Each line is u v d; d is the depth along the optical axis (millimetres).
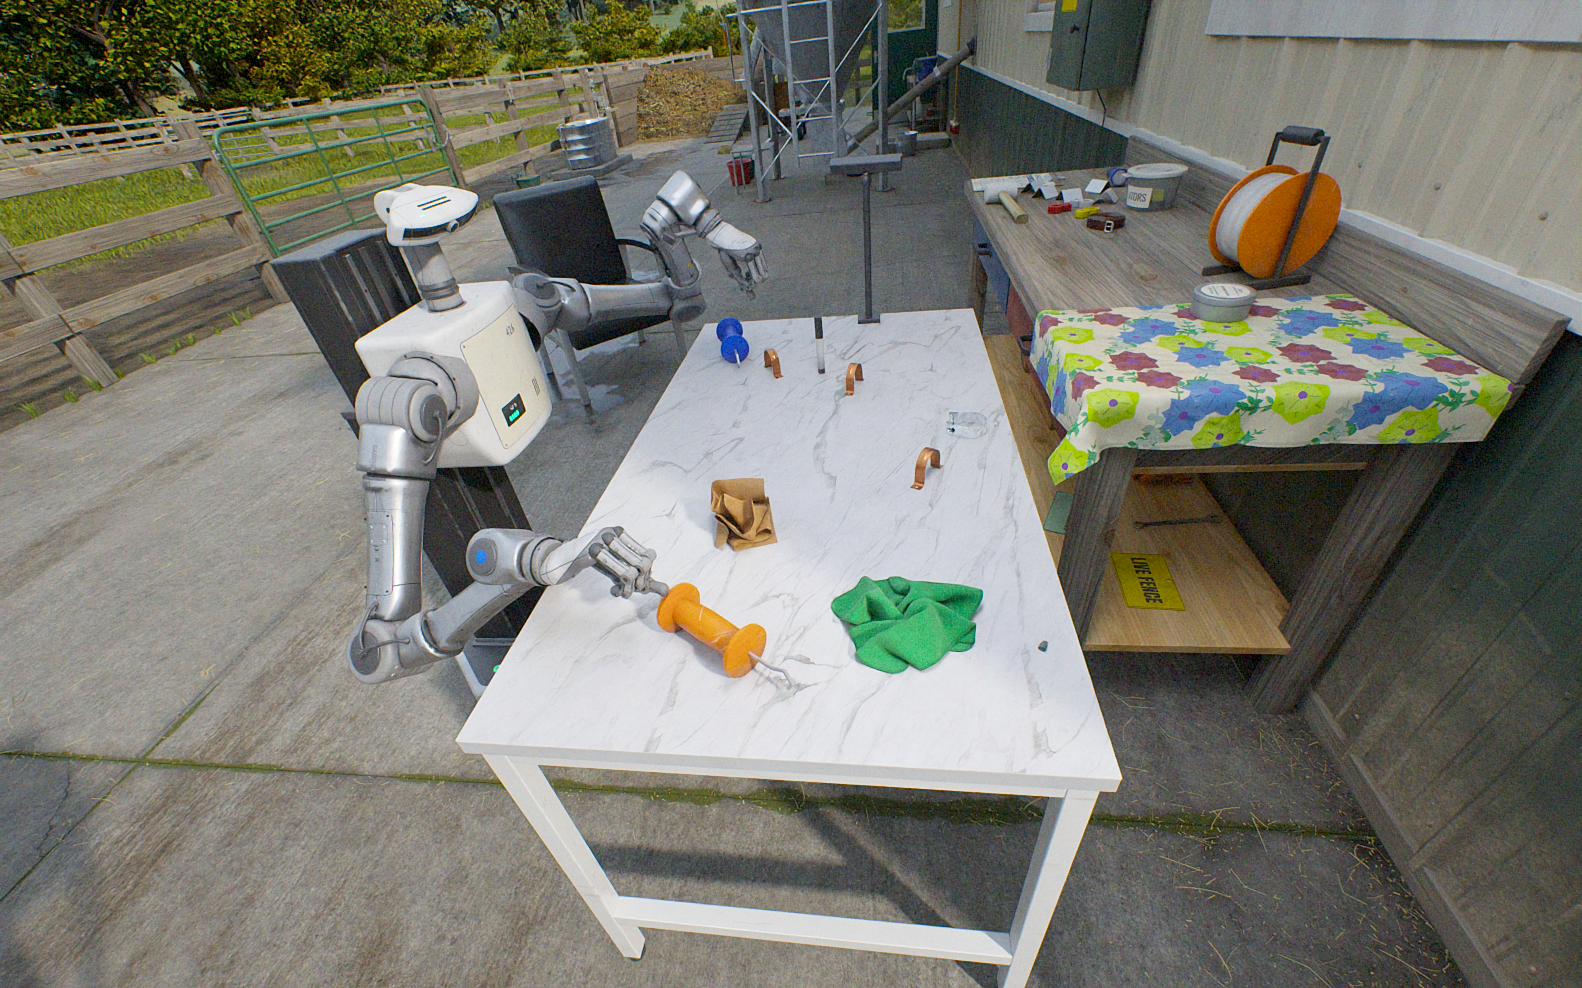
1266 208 1229
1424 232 1129
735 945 1215
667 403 1421
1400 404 962
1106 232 1750
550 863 1378
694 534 1025
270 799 1578
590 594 935
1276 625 1407
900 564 917
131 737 1785
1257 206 1225
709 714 744
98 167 4177
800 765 690
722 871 1327
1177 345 1149
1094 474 1141
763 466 1167
